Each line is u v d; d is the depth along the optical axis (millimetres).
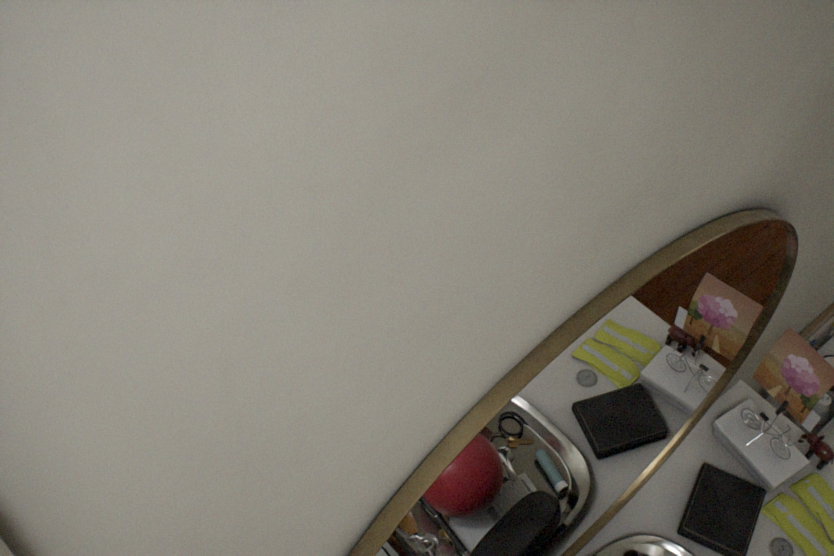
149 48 351
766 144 925
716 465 1461
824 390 1300
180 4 348
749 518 1394
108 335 439
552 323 837
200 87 380
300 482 689
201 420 542
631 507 1420
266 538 712
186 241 434
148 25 344
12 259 371
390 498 841
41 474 472
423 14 445
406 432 767
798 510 1419
